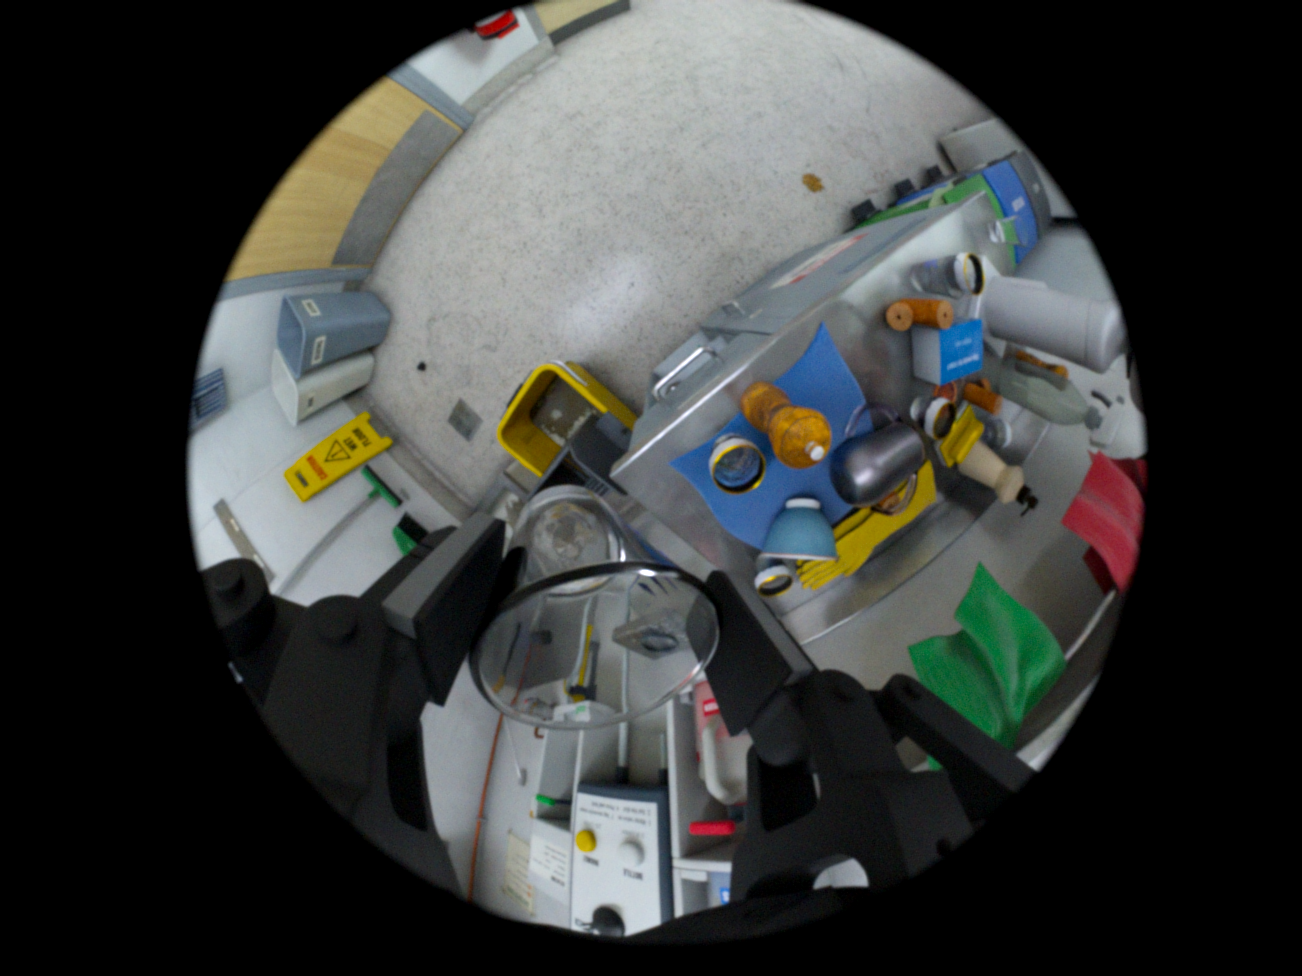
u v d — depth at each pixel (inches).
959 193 10.00
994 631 4.30
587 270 36.18
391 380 40.86
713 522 14.49
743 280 37.60
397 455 44.57
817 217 31.30
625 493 28.29
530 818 13.67
